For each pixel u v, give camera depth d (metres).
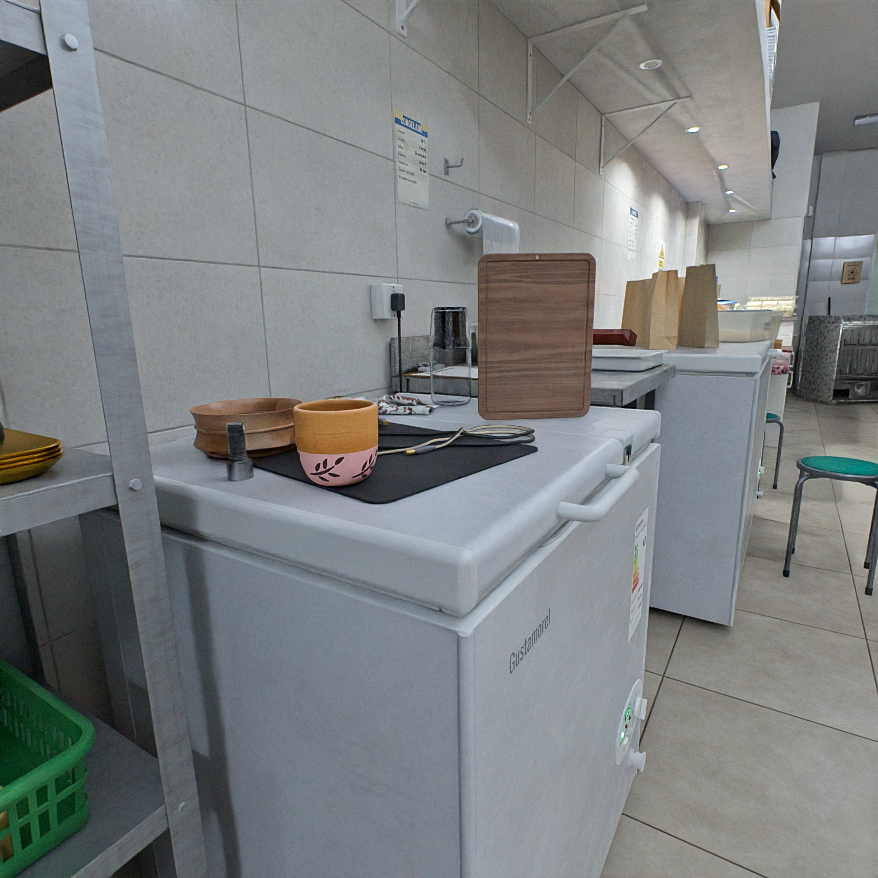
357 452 0.573
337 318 1.267
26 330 0.754
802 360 6.572
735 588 1.749
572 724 0.729
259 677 0.601
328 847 0.595
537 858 0.657
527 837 0.616
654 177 3.712
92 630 0.871
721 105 2.583
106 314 0.471
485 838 0.510
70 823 0.532
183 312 0.946
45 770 0.493
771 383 4.180
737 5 1.742
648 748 1.333
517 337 0.937
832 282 7.471
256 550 0.561
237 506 0.561
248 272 1.049
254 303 1.068
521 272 0.912
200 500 0.592
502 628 0.493
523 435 0.818
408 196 1.442
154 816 0.563
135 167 0.854
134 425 0.501
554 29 1.869
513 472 0.648
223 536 0.582
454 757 0.469
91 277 0.458
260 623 0.580
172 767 0.572
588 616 0.741
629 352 1.680
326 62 1.160
